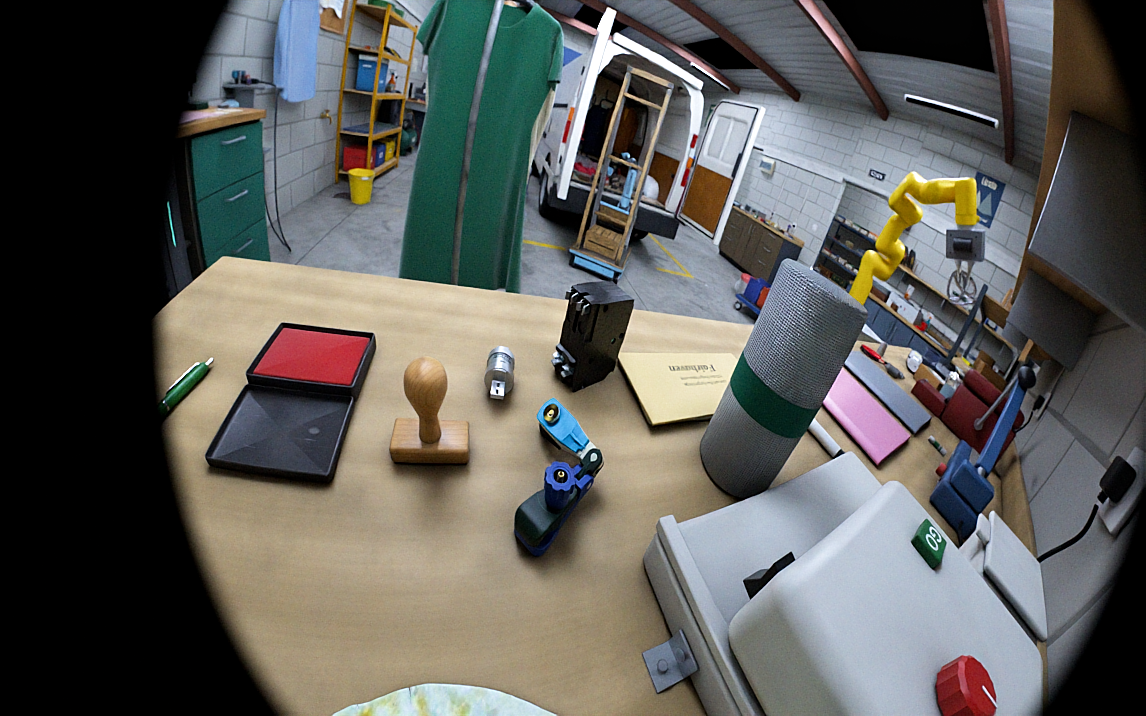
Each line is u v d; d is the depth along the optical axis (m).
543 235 3.429
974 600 0.113
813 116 5.089
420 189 0.921
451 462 0.201
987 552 0.150
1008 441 0.558
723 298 4.067
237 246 0.745
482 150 0.988
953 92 2.406
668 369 0.415
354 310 0.267
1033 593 0.116
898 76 2.911
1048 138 0.217
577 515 0.221
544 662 0.133
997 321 1.791
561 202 3.241
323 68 1.670
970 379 0.677
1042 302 0.555
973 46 1.649
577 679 0.132
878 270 1.345
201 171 0.458
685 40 5.424
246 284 0.195
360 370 0.205
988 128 2.426
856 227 6.272
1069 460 0.285
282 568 0.088
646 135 4.827
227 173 0.606
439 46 0.755
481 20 0.780
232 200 0.651
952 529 0.345
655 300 3.140
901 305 3.369
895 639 0.092
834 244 7.125
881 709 0.067
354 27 1.941
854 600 0.107
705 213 3.538
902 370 1.028
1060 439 0.364
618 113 2.795
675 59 6.840
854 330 0.225
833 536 0.142
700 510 0.267
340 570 0.111
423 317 0.315
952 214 3.109
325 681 0.067
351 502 0.142
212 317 0.143
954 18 1.562
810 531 0.232
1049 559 0.200
